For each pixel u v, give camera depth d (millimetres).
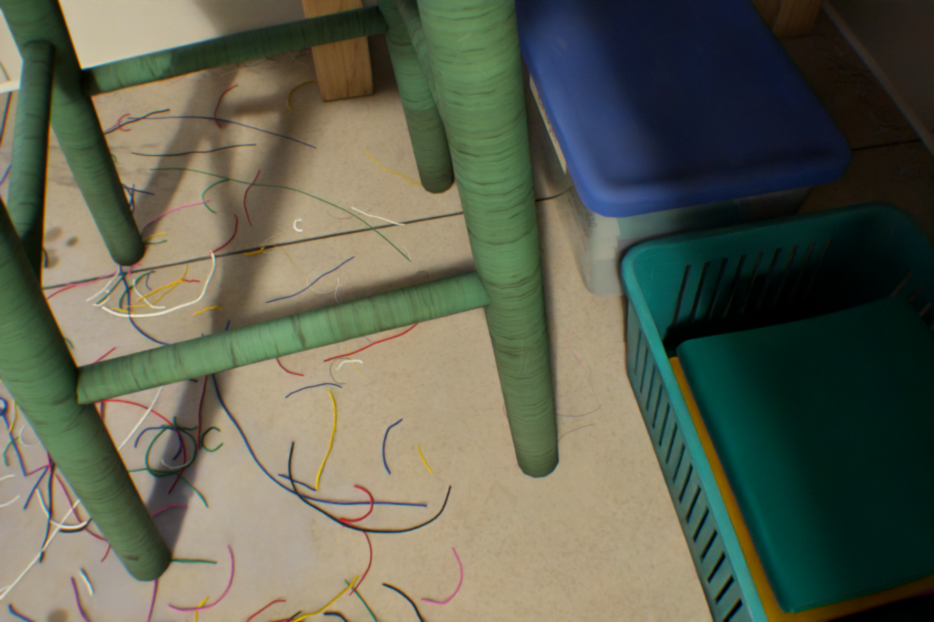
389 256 627
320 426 546
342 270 620
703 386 450
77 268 626
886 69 734
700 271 515
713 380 451
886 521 400
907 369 451
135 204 663
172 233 644
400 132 705
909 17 684
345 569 490
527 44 568
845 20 782
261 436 542
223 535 502
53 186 678
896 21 703
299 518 509
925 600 456
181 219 653
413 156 688
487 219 332
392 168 680
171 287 614
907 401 439
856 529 399
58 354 329
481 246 350
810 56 762
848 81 741
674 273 510
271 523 507
